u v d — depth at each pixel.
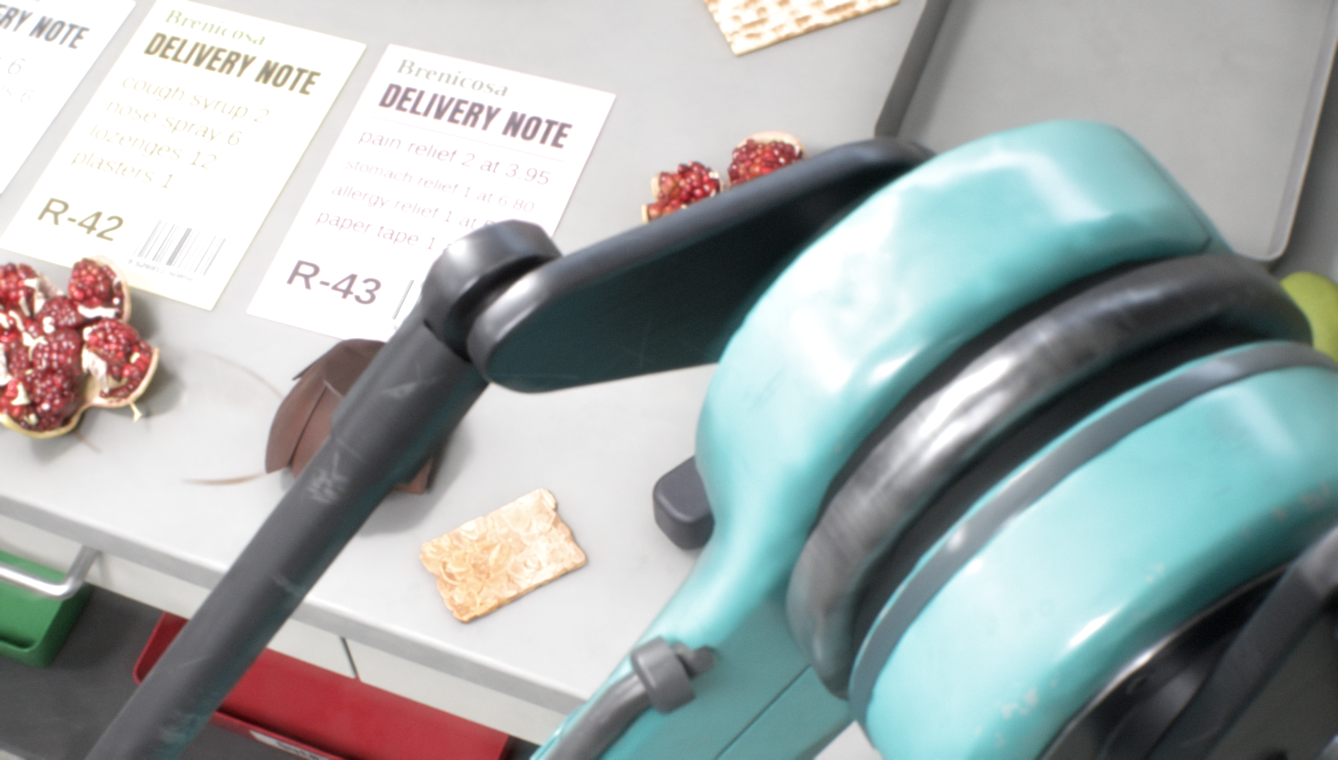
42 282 1.197
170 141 1.287
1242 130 1.215
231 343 1.208
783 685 0.392
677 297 0.366
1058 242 0.324
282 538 0.390
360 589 1.121
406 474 0.381
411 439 0.374
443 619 1.108
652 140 1.253
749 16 1.292
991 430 0.313
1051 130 0.339
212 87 1.306
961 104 1.242
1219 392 0.309
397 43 1.310
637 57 1.286
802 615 0.345
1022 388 0.312
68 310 1.183
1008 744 0.312
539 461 1.150
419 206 1.243
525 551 1.117
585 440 1.154
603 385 1.170
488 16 1.315
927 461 0.317
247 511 1.151
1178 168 1.205
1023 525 0.308
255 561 0.394
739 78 1.271
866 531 0.325
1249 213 1.185
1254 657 0.290
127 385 1.170
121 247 1.250
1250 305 0.325
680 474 1.093
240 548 1.140
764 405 0.342
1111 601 0.298
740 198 0.360
